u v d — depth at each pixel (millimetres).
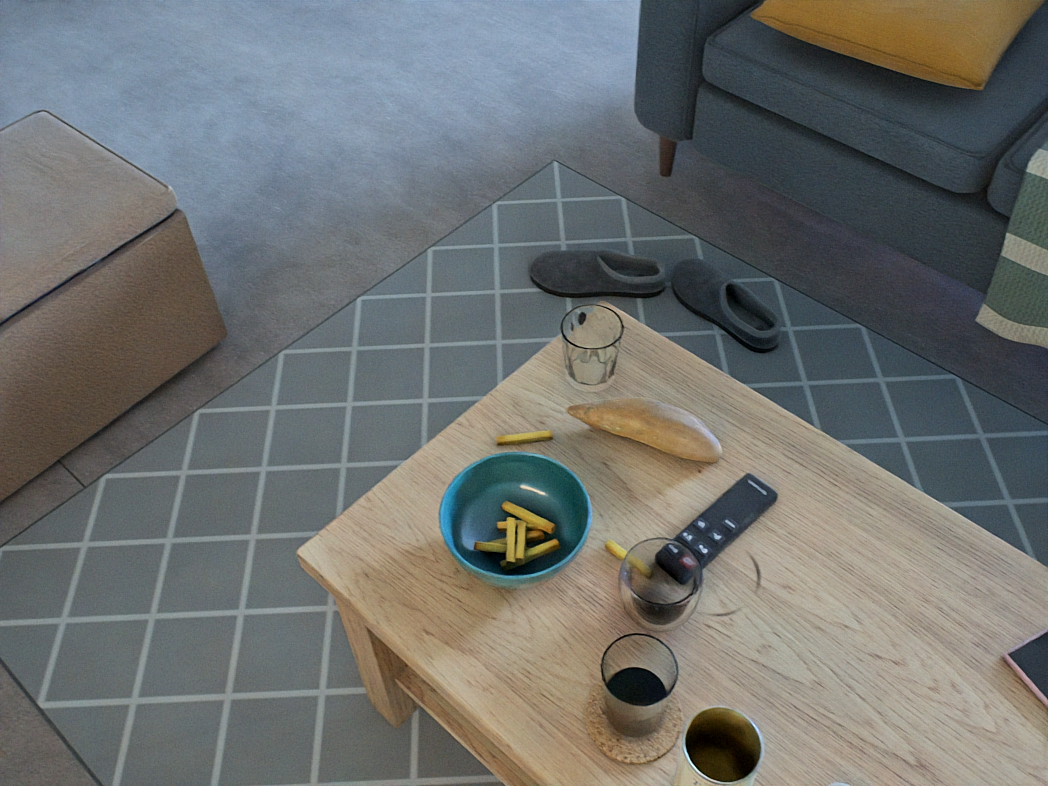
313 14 2831
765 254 2149
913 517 1212
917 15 1700
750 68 1887
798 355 1955
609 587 1163
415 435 1855
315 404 1909
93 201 1694
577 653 1112
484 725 1065
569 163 2368
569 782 1023
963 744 1036
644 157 2375
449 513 1177
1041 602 1136
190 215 2285
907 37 1693
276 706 1529
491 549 1172
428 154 2405
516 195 2289
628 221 2221
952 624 1122
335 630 1608
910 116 1750
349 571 1186
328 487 1786
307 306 2087
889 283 2083
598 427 1293
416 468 1279
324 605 1637
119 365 1807
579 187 2301
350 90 2586
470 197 2298
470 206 2278
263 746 1490
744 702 1071
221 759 1480
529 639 1124
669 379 1363
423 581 1175
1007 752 1030
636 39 2702
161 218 1725
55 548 1721
